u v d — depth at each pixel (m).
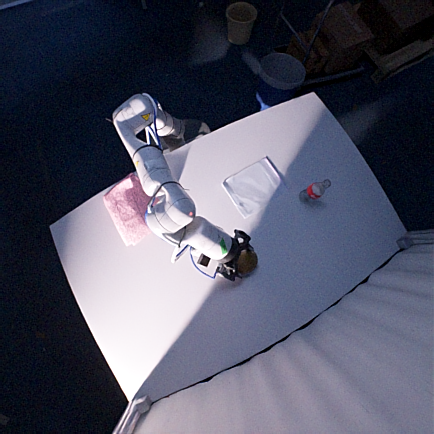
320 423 0.311
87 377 1.251
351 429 0.284
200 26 1.796
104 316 0.664
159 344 0.650
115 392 1.235
